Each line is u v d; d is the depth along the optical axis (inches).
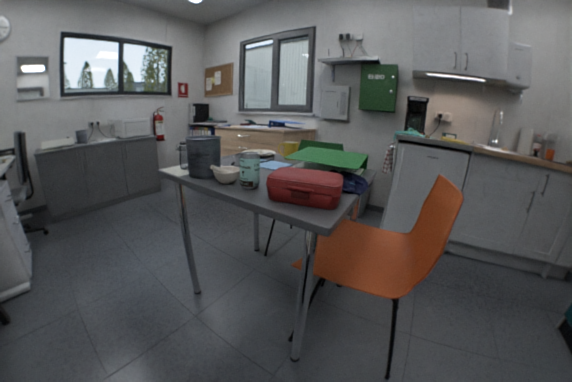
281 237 68.34
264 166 38.07
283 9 89.81
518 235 41.94
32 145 60.33
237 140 88.04
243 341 32.67
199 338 32.14
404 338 31.85
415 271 24.82
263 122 112.64
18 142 38.39
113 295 37.52
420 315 36.53
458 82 59.82
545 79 40.51
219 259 55.57
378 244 34.46
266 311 39.86
